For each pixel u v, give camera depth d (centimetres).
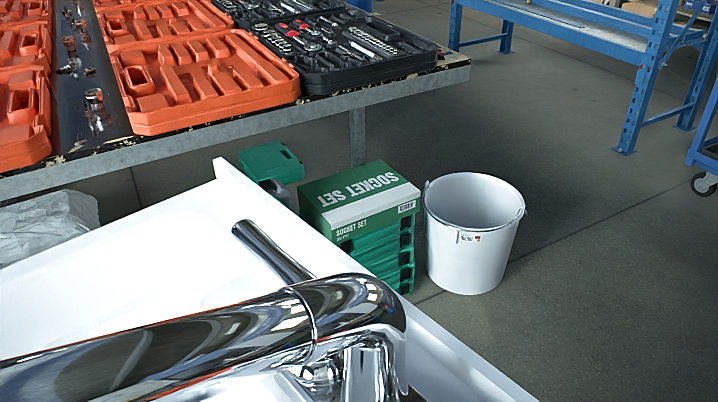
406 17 423.3
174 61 114.1
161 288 46.4
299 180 214.5
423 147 235.7
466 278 151.9
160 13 153.1
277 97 97.4
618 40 217.7
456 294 157.2
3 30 141.9
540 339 141.6
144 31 131.2
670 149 228.1
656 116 227.3
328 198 134.7
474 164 221.7
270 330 16.5
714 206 190.8
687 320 144.9
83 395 12.5
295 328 17.2
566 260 168.5
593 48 224.6
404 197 134.3
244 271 37.9
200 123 92.6
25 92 100.4
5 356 39.2
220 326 15.7
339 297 18.8
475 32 383.2
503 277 162.8
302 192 137.5
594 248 173.0
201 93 95.6
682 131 242.5
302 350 17.4
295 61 108.6
